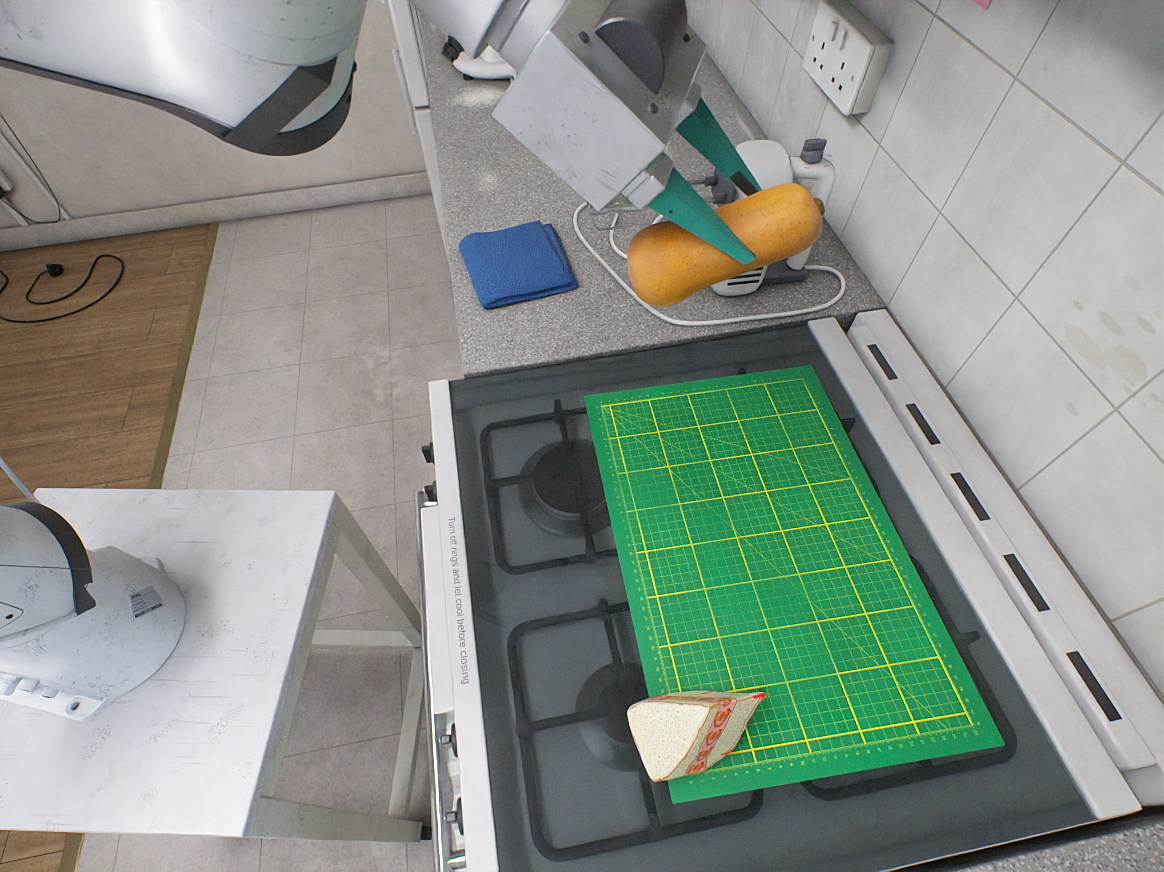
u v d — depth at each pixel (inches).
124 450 73.23
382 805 51.39
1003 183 24.47
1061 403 23.56
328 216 98.42
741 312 33.05
